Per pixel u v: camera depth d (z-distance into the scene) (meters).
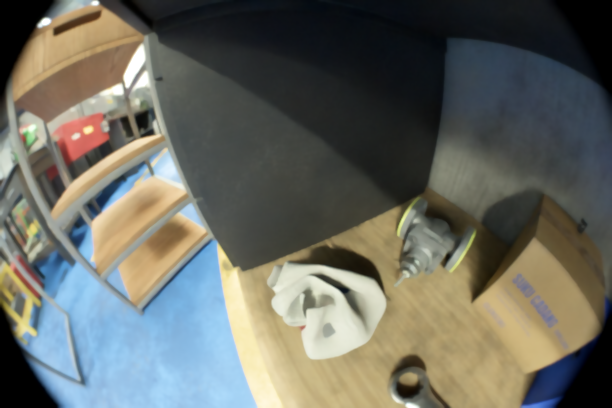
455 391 0.122
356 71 0.265
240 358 0.344
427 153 0.481
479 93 0.312
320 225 0.429
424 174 0.532
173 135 0.209
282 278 0.279
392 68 0.285
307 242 0.442
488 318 0.199
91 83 0.238
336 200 0.409
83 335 0.211
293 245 0.426
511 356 0.108
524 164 0.253
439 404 0.109
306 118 0.281
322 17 0.190
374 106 0.320
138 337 0.327
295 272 0.282
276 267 0.359
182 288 0.518
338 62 0.245
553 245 0.094
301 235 0.420
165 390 0.212
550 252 0.090
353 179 0.398
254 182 0.302
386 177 0.446
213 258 0.634
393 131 0.375
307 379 0.209
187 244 0.613
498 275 0.207
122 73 0.356
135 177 1.592
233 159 0.266
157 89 0.163
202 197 0.273
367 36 0.231
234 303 0.484
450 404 0.104
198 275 0.568
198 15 0.123
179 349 0.336
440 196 0.564
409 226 0.384
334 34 0.214
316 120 0.290
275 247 0.404
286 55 0.212
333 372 0.216
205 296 0.500
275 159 0.297
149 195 0.582
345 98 0.288
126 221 0.449
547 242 0.103
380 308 0.281
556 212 0.131
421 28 0.210
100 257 0.307
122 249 0.357
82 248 0.642
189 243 0.617
